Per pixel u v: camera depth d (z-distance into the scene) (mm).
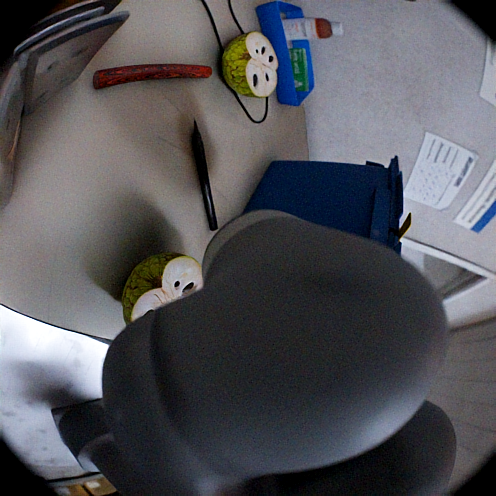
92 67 65
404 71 238
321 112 487
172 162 184
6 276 56
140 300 141
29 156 57
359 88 357
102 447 120
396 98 321
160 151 166
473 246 518
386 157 507
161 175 178
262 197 347
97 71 65
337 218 279
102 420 165
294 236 63
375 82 315
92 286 136
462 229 508
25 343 98
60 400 129
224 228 105
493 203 312
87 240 124
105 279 149
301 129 510
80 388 171
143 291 144
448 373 1092
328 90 408
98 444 120
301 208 308
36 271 83
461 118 227
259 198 348
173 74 122
